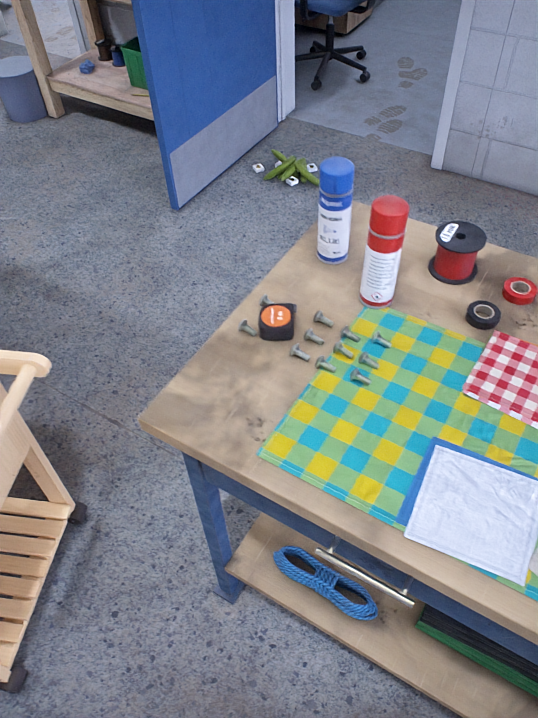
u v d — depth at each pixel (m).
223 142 2.982
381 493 0.918
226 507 1.873
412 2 4.508
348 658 1.579
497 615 0.807
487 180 2.954
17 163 3.230
